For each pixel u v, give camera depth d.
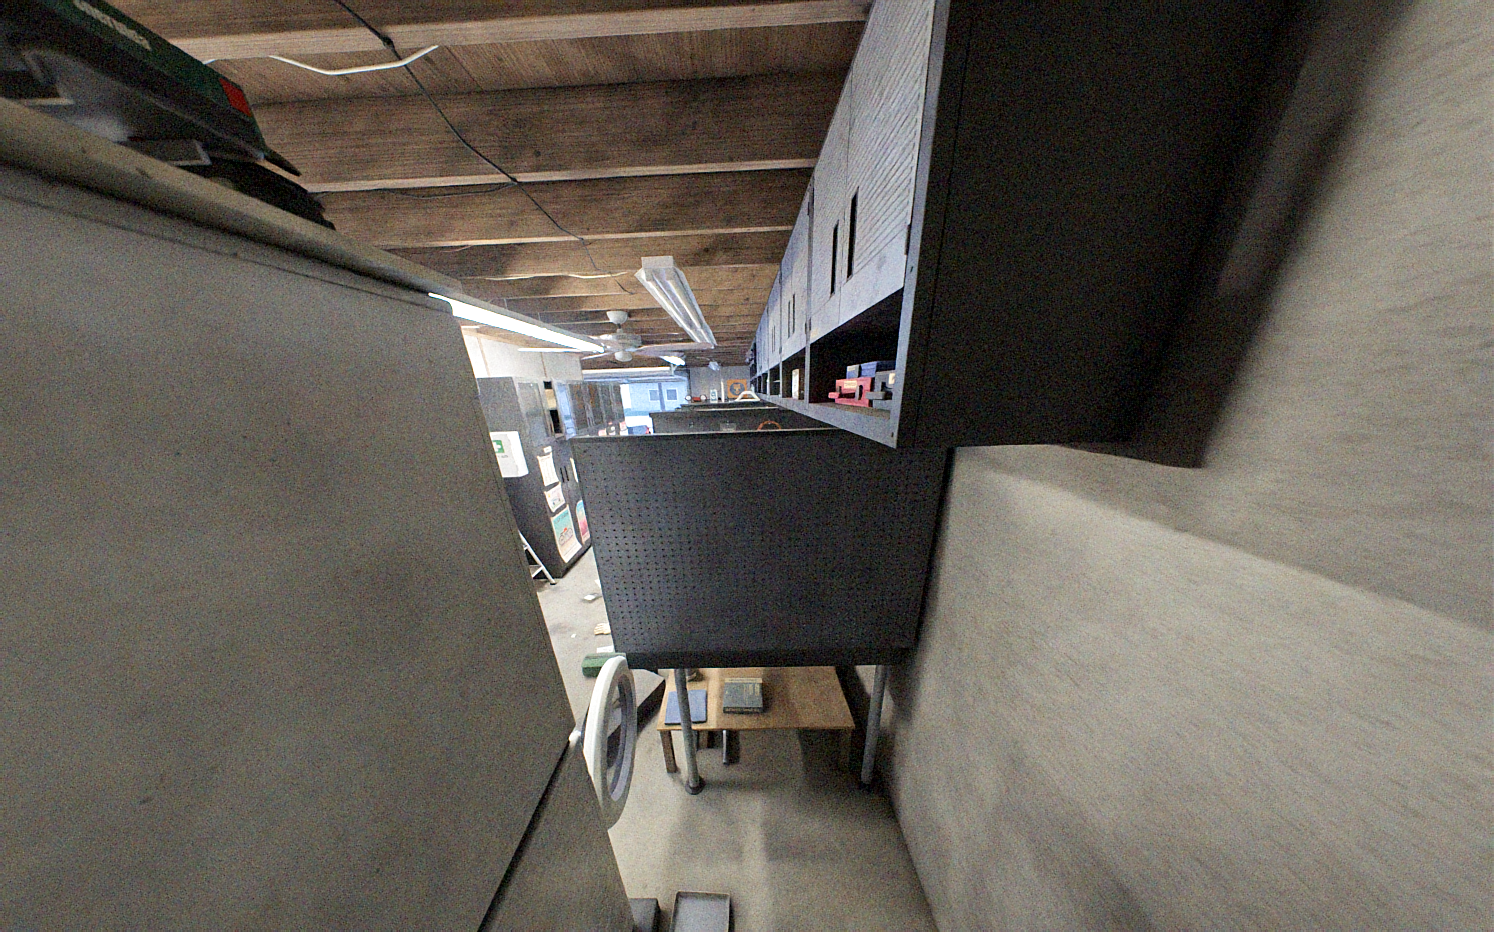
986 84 0.379
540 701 0.689
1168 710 0.498
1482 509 0.282
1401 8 0.306
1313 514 0.365
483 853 0.528
